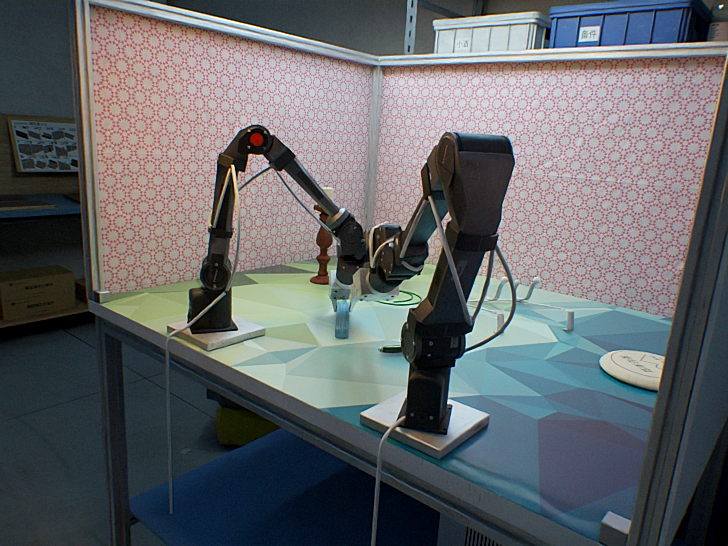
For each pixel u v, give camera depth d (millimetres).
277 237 1847
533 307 1575
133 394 2710
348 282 1250
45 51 3342
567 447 847
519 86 1730
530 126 1727
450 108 1892
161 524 1507
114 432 1473
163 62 1426
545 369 1139
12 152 3301
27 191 3405
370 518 1584
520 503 707
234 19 3384
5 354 3065
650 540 607
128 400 2649
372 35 2763
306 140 1858
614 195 1603
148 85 1408
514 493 726
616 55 1518
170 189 1514
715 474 1498
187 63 1477
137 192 1444
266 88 1690
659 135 1508
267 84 1690
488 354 1201
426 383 816
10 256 3422
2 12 3139
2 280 3096
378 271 1003
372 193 2145
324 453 1891
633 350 1283
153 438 2344
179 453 2250
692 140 1461
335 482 1738
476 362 1152
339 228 1197
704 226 531
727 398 881
